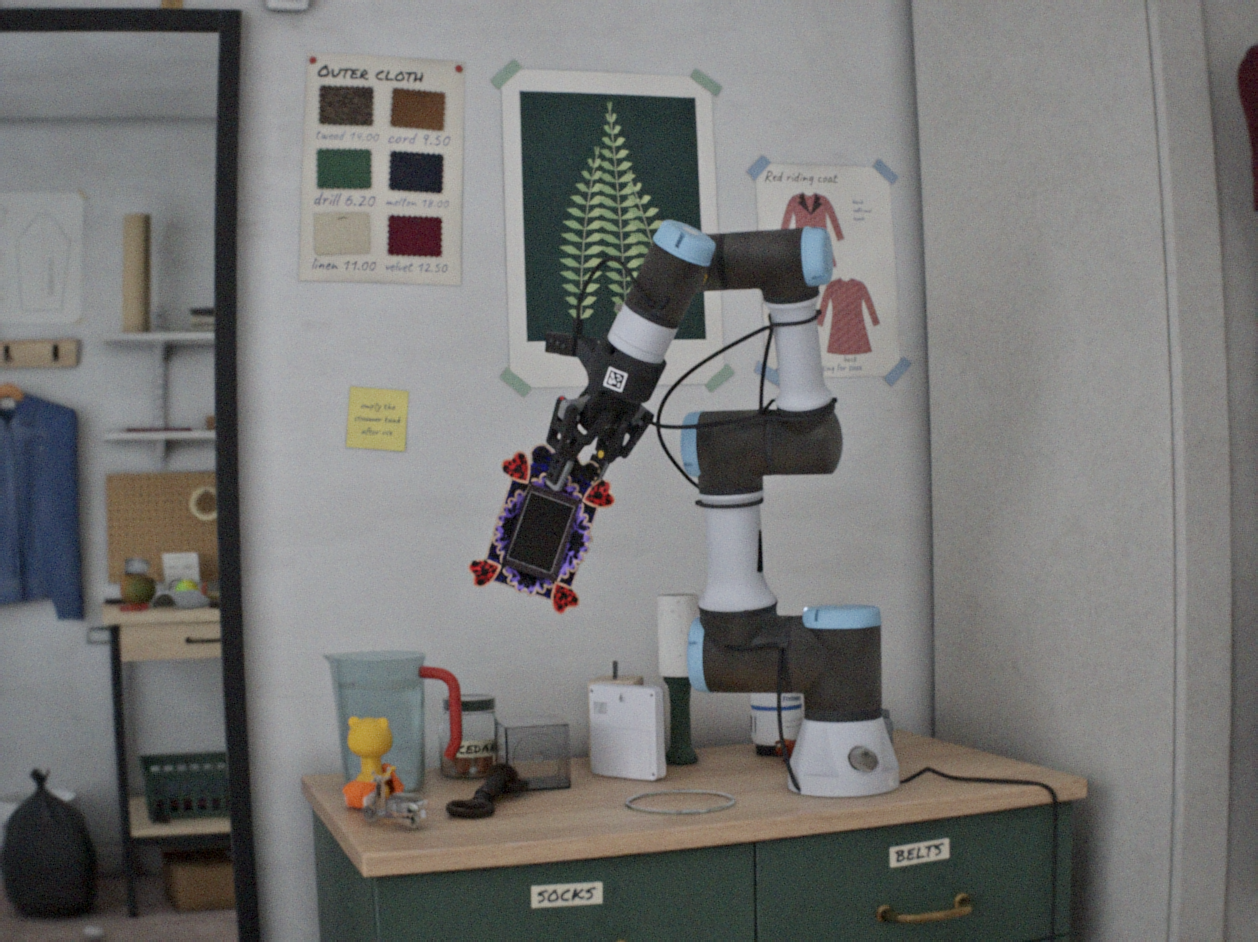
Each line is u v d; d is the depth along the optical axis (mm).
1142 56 1751
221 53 1926
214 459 1934
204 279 1930
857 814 1704
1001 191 2059
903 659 2263
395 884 1549
